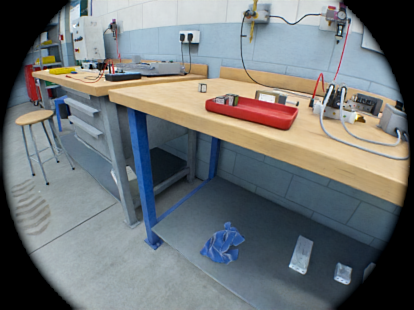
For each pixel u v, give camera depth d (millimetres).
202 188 1251
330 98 424
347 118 451
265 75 950
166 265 924
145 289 803
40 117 1226
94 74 1025
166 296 785
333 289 674
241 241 872
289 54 856
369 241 907
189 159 1461
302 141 306
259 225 1001
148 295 779
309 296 659
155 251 990
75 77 902
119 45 1628
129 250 978
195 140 1395
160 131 1130
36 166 1575
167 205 1313
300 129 362
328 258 819
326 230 978
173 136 1247
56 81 945
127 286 803
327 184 971
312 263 798
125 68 1046
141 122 662
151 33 1338
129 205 1056
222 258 778
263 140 325
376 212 843
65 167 1611
